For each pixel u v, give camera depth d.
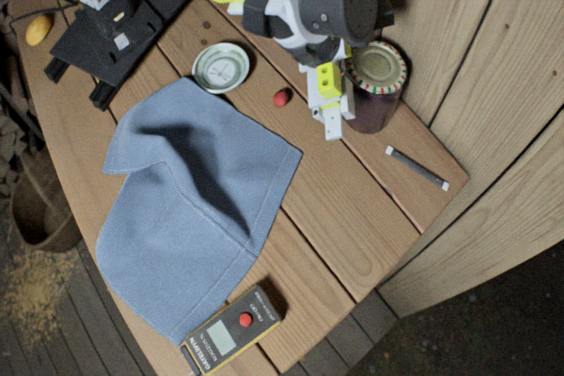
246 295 0.469
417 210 0.533
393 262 0.507
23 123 1.374
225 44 0.614
